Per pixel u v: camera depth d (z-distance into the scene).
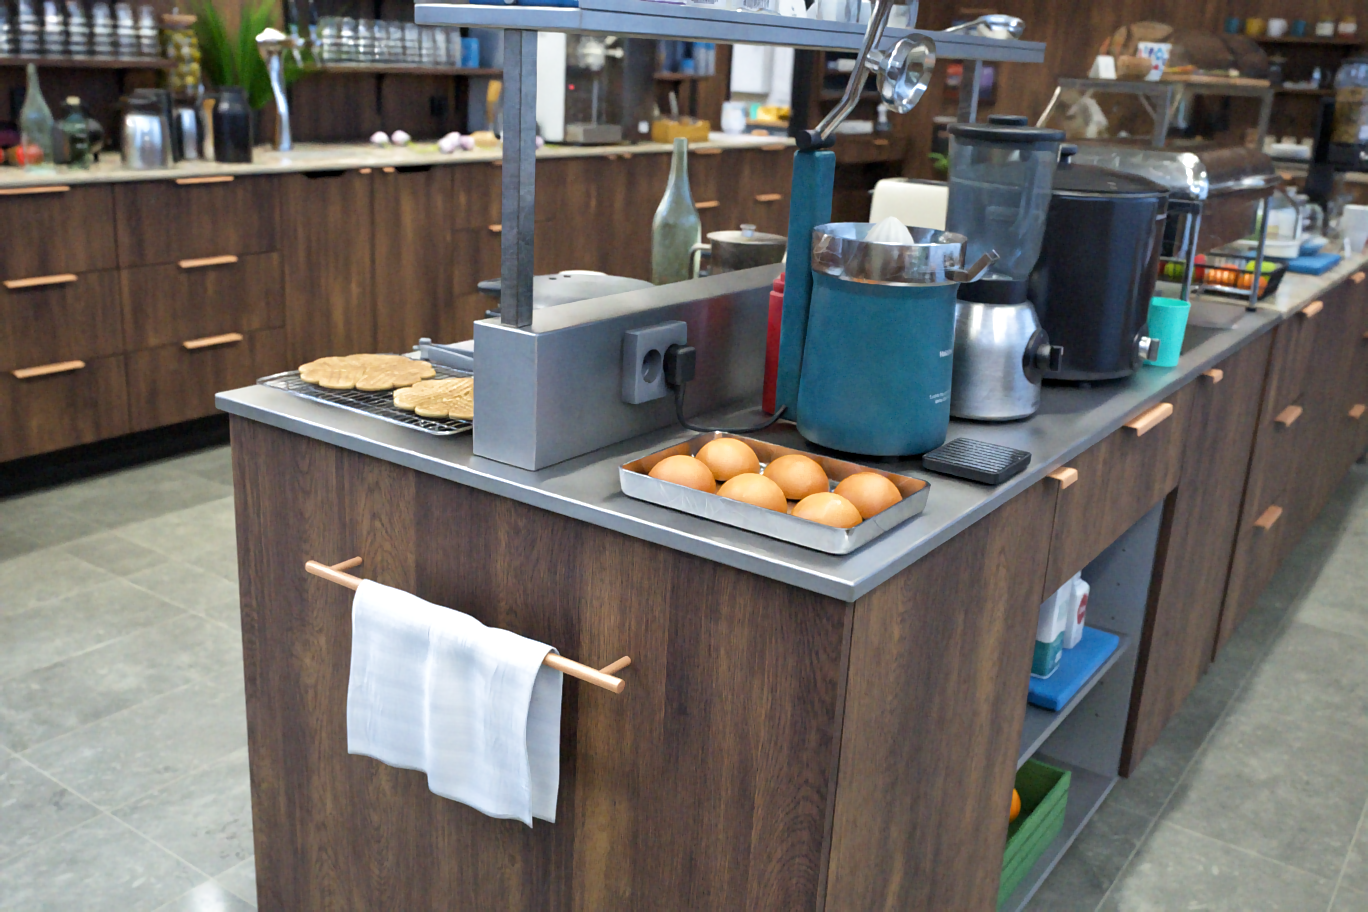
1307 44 7.555
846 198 9.043
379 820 1.625
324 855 1.713
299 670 1.655
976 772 1.581
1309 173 4.173
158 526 3.602
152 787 2.366
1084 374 1.859
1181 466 2.165
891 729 1.312
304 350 4.472
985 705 1.553
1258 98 7.769
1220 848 2.350
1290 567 3.741
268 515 1.621
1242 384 2.454
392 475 1.469
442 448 1.443
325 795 1.681
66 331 3.740
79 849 2.175
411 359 1.772
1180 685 2.584
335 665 1.608
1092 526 1.781
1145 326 1.909
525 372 1.354
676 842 1.336
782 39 1.480
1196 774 2.598
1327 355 3.314
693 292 1.612
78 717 2.590
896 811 1.376
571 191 5.460
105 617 3.033
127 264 3.854
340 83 5.268
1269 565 3.247
